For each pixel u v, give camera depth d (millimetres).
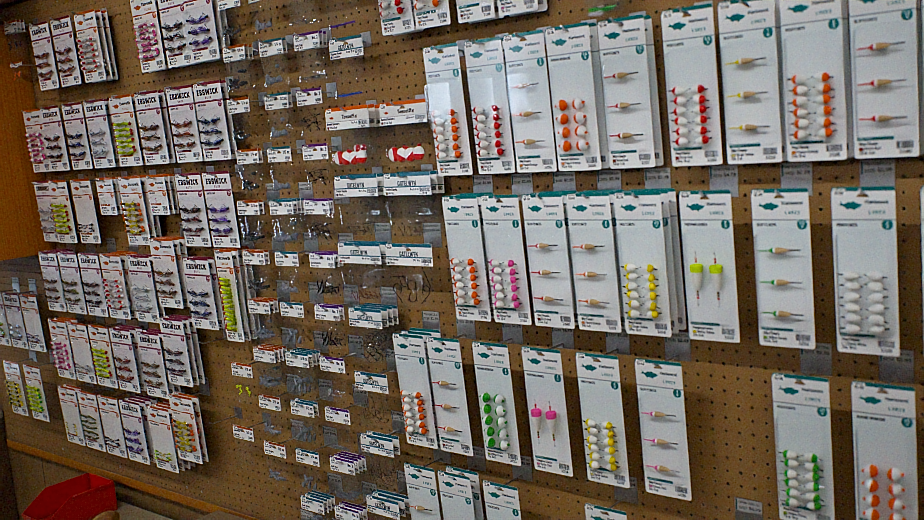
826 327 1535
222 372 2630
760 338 1541
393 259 2019
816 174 1506
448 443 2028
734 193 1597
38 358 3326
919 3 1341
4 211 2976
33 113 2932
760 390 1625
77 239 3019
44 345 3123
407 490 2116
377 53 2065
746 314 1619
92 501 2969
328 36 2151
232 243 2394
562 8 1752
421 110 1926
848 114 1432
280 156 2214
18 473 3643
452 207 1893
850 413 1533
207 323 2512
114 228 2867
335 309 2163
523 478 1995
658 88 1655
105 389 3058
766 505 1653
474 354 1920
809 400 1491
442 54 1855
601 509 1779
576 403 1877
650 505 1806
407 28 1925
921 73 1361
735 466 1679
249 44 2252
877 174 1446
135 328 2802
